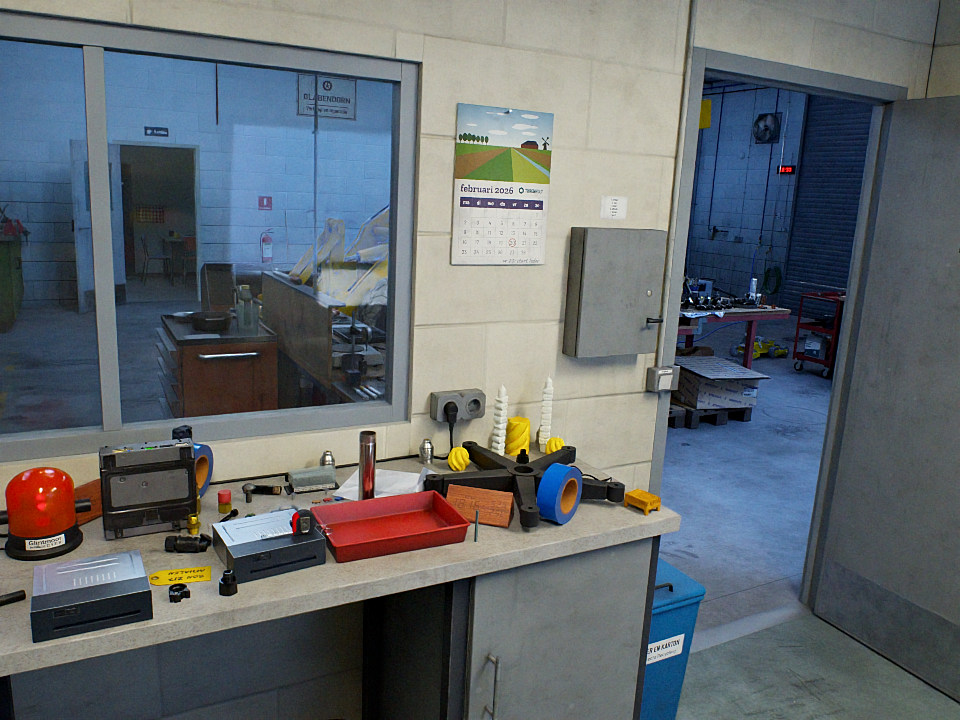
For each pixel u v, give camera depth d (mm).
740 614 3165
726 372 5773
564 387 2316
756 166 12803
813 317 11872
